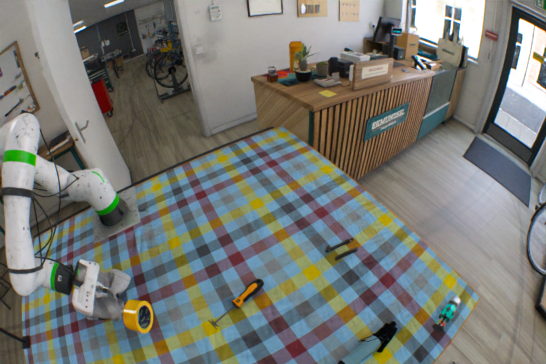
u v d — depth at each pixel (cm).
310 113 119.9
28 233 39.1
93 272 60.3
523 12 102.0
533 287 89.5
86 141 116.2
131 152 268.3
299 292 65.2
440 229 155.3
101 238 81.0
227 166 110.7
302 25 249.9
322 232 80.5
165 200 96.9
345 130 141.8
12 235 33.3
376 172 209.8
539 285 87.3
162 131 298.3
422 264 65.8
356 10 270.4
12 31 75.7
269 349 52.7
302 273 69.8
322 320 57.9
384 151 193.9
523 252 116.4
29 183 40.8
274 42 247.1
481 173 195.8
